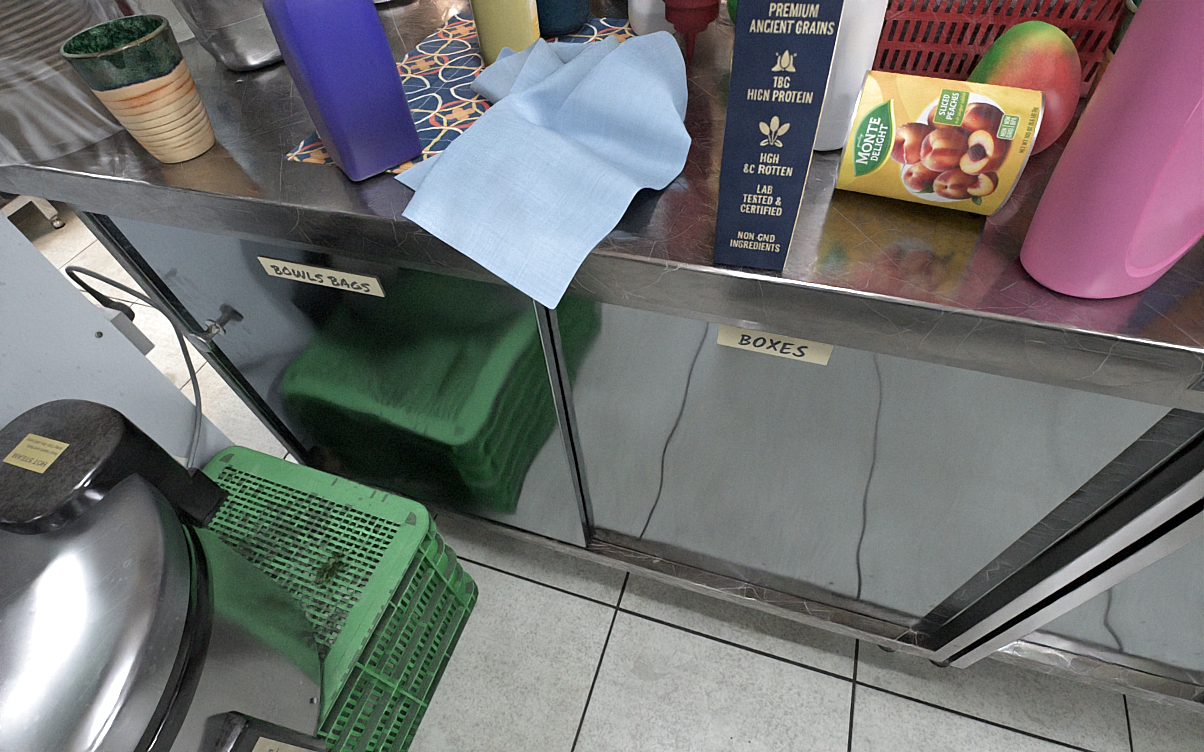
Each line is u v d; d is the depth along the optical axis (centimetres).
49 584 43.9
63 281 69.1
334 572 77.1
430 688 96.0
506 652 99.0
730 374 52.2
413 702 91.6
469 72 58.5
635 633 99.3
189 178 49.9
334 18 38.4
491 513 93.6
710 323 48.2
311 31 38.2
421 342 61.1
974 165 34.2
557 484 77.0
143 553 45.6
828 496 62.0
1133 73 24.6
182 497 57.8
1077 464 46.7
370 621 73.3
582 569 107.2
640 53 46.3
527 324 53.0
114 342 76.3
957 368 43.3
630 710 91.9
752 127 29.8
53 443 49.8
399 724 88.7
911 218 38.9
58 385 70.9
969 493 54.0
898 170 36.2
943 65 47.8
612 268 39.7
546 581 106.3
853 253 37.1
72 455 48.9
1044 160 42.0
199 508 60.8
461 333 57.5
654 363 54.5
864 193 41.0
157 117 47.9
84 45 46.9
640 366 55.5
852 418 51.3
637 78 45.1
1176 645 67.2
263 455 90.9
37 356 68.1
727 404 55.6
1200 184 26.8
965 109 33.8
